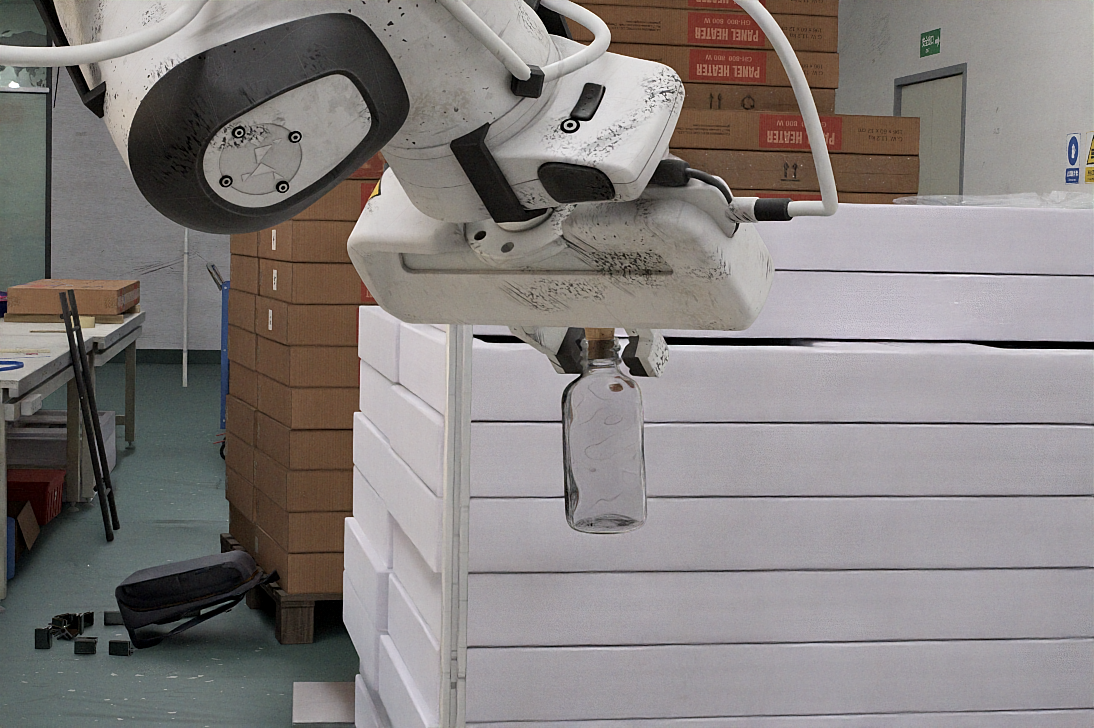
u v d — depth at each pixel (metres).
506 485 2.551
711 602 2.606
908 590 2.650
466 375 1.716
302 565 6.230
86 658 5.971
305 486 6.216
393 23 0.850
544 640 2.574
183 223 0.871
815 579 2.628
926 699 2.662
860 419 2.625
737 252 0.943
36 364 7.237
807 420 2.613
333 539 6.252
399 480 2.917
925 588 2.653
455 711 1.738
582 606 2.579
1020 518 2.665
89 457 8.996
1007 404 2.656
